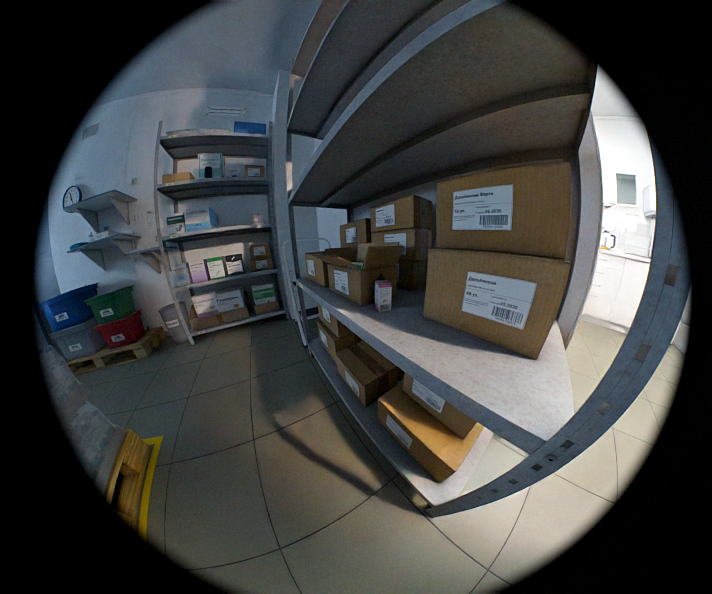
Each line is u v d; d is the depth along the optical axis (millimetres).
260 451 395
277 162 1068
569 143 120
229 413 520
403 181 536
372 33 149
